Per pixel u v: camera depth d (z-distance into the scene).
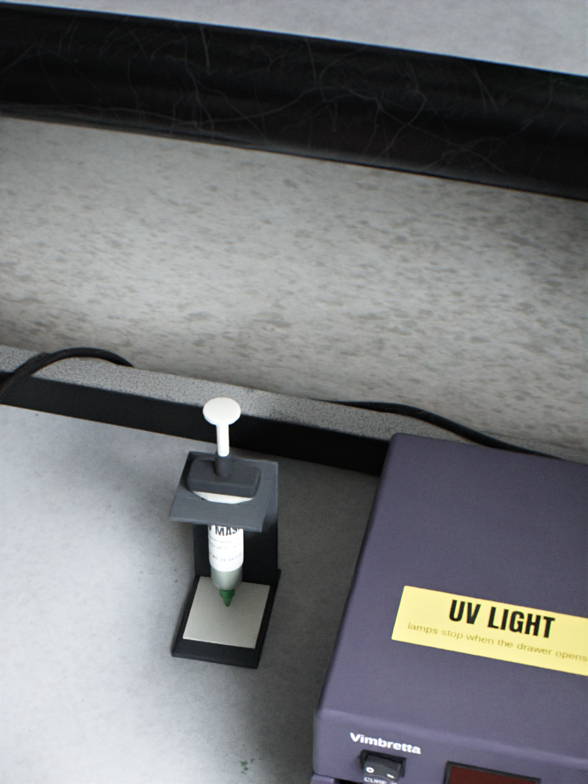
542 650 0.764
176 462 1.026
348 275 1.102
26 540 0.987
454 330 1.110
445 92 0.389
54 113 0.425
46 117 0.428
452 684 0.754
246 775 0.869
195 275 1.144
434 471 0.845
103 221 1.132
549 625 0.774
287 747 0.880
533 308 1.074
